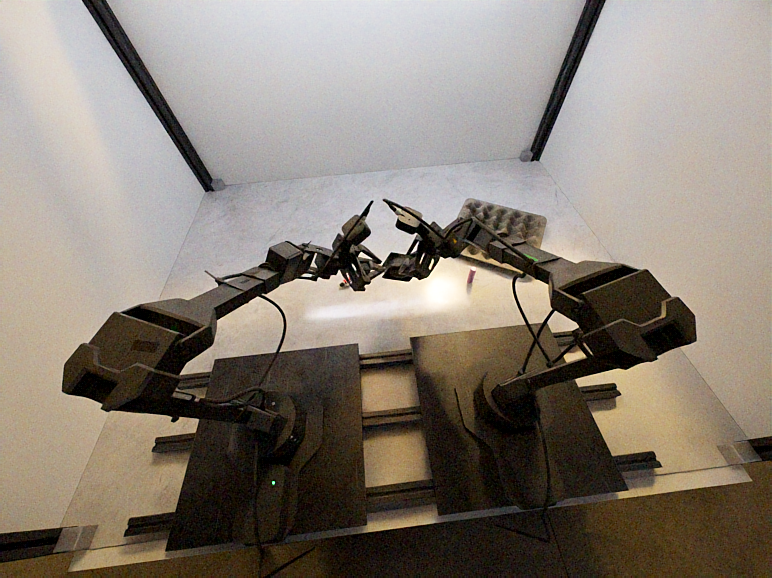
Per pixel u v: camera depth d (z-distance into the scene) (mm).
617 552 1157
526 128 1211
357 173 1293
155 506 607
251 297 425
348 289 919
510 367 633
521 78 1058
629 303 299
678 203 732
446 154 1268
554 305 338
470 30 931
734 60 595
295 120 1093
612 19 861
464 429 638
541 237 985
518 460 555
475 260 970
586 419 641
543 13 916
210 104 1022
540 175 1235
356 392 694
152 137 970
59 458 605
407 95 1064
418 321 842
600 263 355
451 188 1205
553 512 1237
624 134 862
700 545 1160
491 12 901
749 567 1119
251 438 569
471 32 936
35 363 581
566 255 969
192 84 970
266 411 542
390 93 1053
